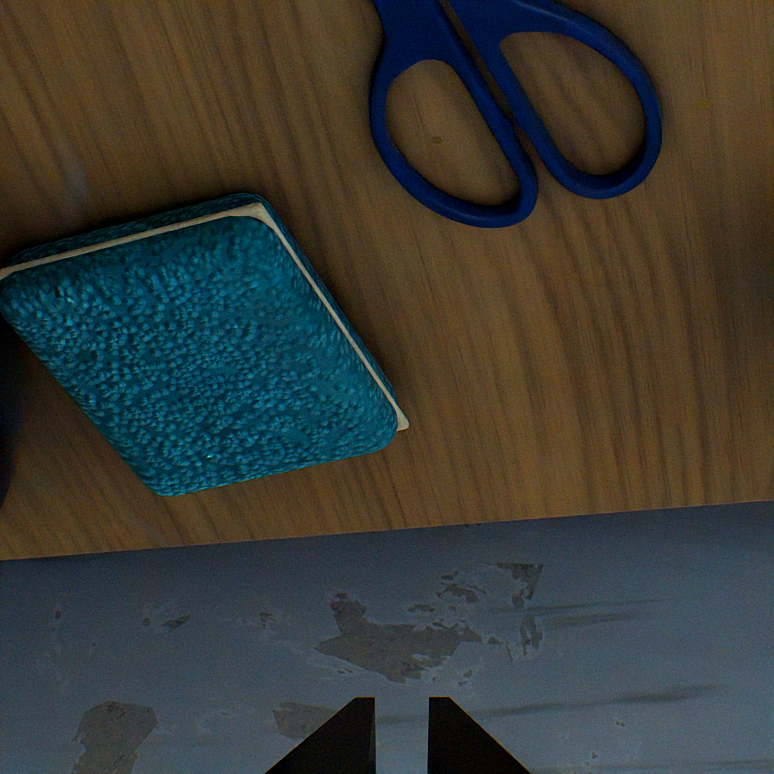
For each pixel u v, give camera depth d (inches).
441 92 14.48
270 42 14.16
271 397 15.97
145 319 15.32
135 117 14.70
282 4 13.91
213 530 18.40
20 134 14.84
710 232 15.48
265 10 13.95
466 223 15.21
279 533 18.41
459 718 6.14
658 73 14.32
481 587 19.25
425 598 19.27
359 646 19.04
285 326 15.36
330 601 19.41
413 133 14.78
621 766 17.87
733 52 14.17
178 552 20.03
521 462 17.60
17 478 17.87
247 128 14.76
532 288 15.97
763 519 19.26
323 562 19.70
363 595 19.39
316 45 14.18
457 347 16.50
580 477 17.74
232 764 18.46
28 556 18.74
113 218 15.47
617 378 16.75
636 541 19.32
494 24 13.79
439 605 19.20
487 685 18.58
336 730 6.03
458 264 15.78
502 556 19.44
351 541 19.81
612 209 15.32
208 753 18.57
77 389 15.95
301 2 13.90
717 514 19.37
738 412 17.05
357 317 16.25
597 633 18.75
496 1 13.64
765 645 18.41
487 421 17.19
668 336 16.36
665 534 19.32
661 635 18.64
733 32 14.03
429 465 17.65
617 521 19.49
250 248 14.83
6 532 18.47
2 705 19.22
